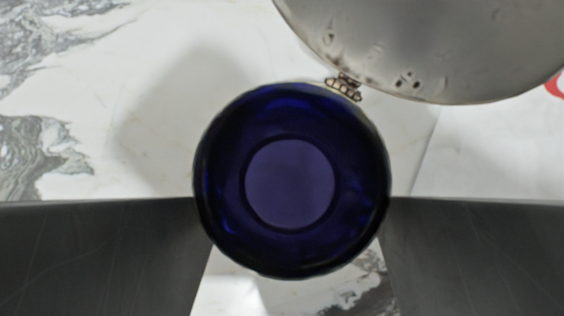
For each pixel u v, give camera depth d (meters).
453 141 0.140
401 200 0.071
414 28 0.060
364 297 0.137
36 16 0.163
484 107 0.141
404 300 0.070
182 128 0.151
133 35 0.158
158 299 0.059
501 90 0.055
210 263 0.143
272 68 0.152
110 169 0.151
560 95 0.140
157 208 0.060
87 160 0.152
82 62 0.159
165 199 0.063
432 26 0.057
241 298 0.140
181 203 0.071
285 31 0.153
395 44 0.067
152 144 0.151
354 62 0.077
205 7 0.158
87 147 0.153
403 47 0.066
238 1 0.157
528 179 0.137
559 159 0.137
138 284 0.052
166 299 0.063
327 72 0.150
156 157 0.150
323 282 0.139
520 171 0.137
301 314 0.138
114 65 0.157
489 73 0.055
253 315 0.139
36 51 0.161
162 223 0.062
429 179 0.138
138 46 0.158
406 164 0.142
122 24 0.160
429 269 0.056
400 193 0.141
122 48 0.158
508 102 0.141
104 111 0.155
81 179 0.151
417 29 0.060
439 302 0.052
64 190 0.151
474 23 0.050
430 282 0.055
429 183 0.138
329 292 0.138
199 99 0.152
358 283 0.138
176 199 0.069
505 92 0.054
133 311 0.051
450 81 0.063
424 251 0.058
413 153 0.142
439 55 0.061
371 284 0.137
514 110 0.141
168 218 0.064
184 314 0.072
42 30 0.162
